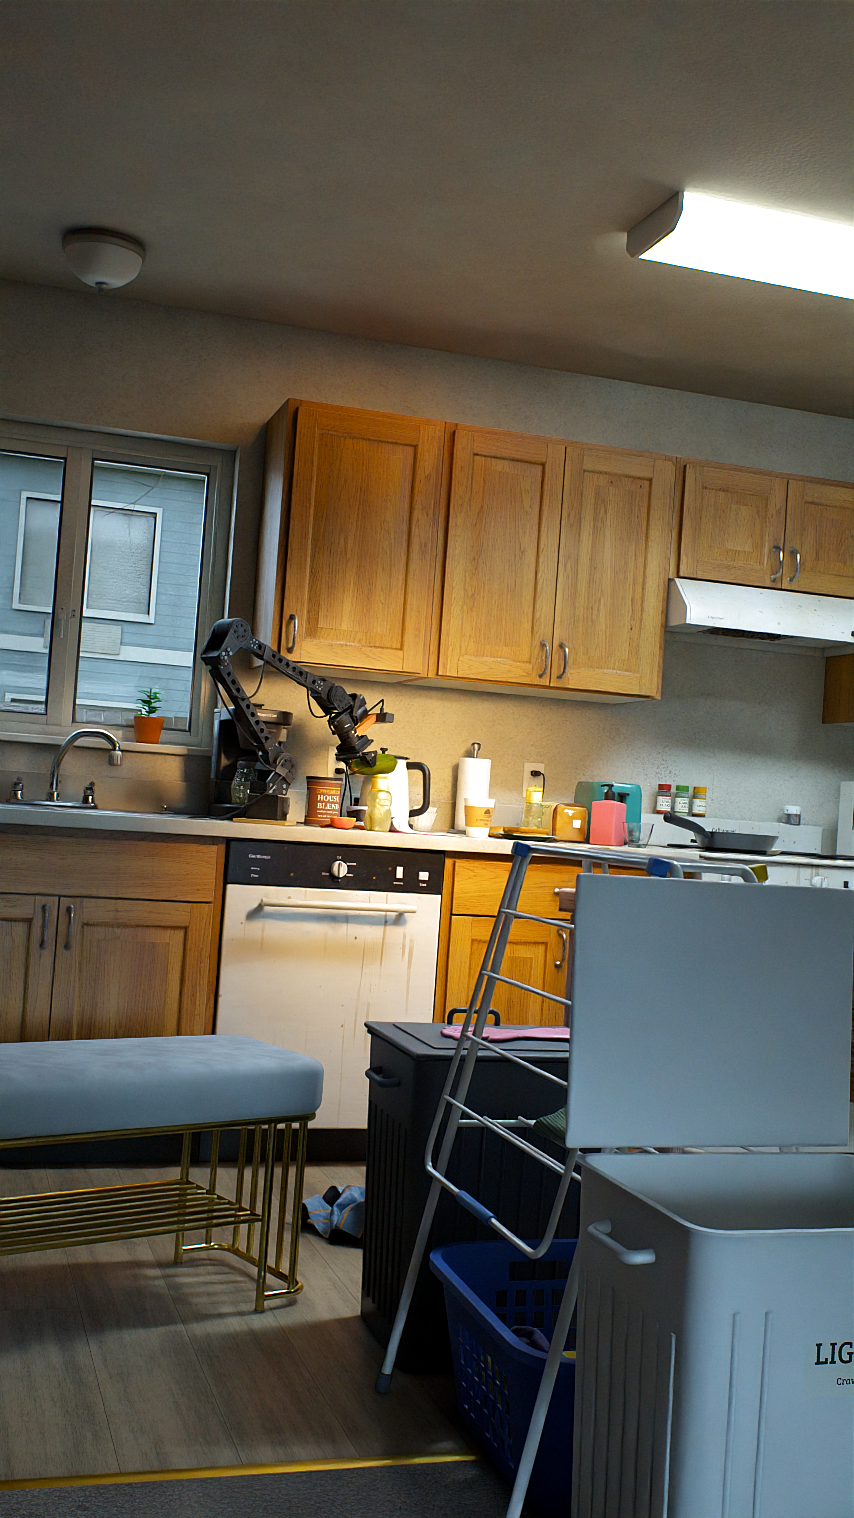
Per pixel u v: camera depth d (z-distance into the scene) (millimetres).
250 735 4280
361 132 3277
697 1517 1659
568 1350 2584
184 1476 2183
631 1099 2019
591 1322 1902
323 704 4261
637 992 2032
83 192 3718
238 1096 2851
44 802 4312
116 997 3882
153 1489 2140
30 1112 2598
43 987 3826
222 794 4386
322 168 3478
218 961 3998
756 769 5133
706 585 4684
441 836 4125
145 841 3925
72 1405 2408
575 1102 1993
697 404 5076
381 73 3006
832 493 4844
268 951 4007
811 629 4696
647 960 2040
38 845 3825
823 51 2802
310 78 3047
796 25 2718
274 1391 2522
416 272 4113
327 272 4162
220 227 3886
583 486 4592
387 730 4742
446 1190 2649
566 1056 2709
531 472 4537
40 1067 2671
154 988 3911
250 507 4616
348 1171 4055
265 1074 2891
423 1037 2780
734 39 2782
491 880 4191
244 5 2783
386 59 2948
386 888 4101
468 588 4477
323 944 4052
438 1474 2252
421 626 4425
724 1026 2070
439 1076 2641
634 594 4636
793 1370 1686
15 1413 2363
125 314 4507
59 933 3839
